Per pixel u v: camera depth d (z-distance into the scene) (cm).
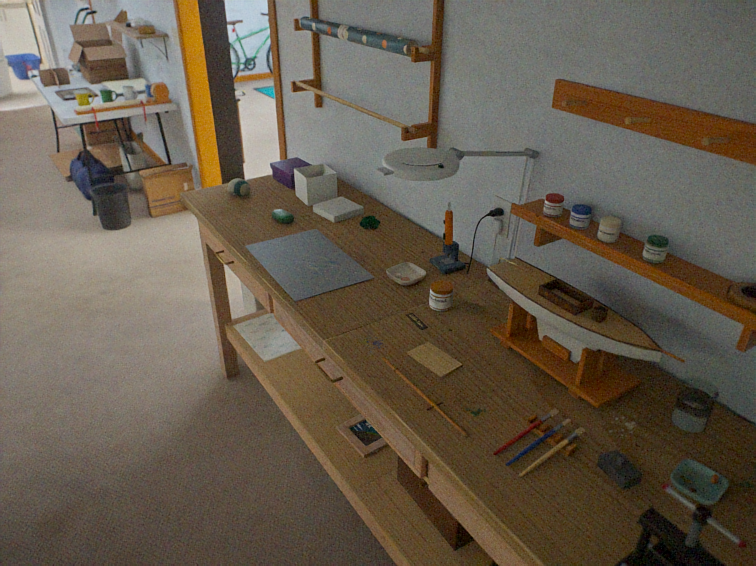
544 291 138.6
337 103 241.2
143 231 417.5
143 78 502.1
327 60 238.6
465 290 174.4
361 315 163.0
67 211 447.2
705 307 130.9
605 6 131.3
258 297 197.9
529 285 144.2
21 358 293.3
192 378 280.3
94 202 409.9
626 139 135.9
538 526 105.2
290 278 179.7
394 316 162.6
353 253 194.4
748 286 117.4
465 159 184.6
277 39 269.9
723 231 122.9
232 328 263.0
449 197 196.5
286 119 286.2
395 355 147.6
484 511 109.5
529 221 152.6
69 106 420.7
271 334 259.0
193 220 433.5
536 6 146.7
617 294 150.0
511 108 162.8
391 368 143.2
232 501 219.9
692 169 124.8
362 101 225.1
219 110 423.0
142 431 250.6
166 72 438.5
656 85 126.4
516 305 145.0
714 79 116.2
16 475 230.3
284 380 232.5
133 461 236.4
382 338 153.8
